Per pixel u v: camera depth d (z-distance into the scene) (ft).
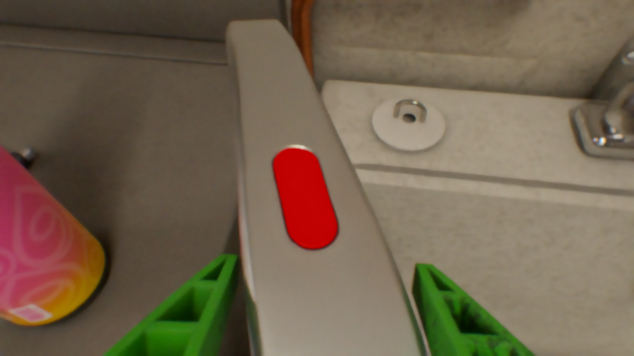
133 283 0.763
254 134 0.412
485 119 1.165
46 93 1.070
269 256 0.339
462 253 1.242
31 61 1.146
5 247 0.545
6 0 1.175
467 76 1.235
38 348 0.700
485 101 1.207
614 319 1.418
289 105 0.442
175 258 0.790
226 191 0.879
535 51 1.137
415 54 1.198
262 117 0.427
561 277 1.263
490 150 1.098
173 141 0.965
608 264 1.172
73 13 1.176
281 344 0.303
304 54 1.099
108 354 0.244
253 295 0.321
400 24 1.128
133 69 1.120
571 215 1.032
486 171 1.058
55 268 0.631
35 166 0.929
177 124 0.997
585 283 1.269
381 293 0.334
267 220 0.358
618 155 1.046
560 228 1.079
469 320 0.316
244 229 0.353
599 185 1.026
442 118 1.141
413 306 1.583
